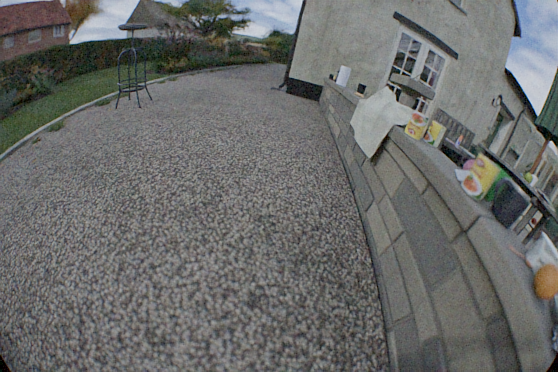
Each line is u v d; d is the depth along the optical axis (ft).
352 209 2.978
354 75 8.939
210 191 2.614
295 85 9.730
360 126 3.434
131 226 1.773
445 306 0.886
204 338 1.140
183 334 1.109
